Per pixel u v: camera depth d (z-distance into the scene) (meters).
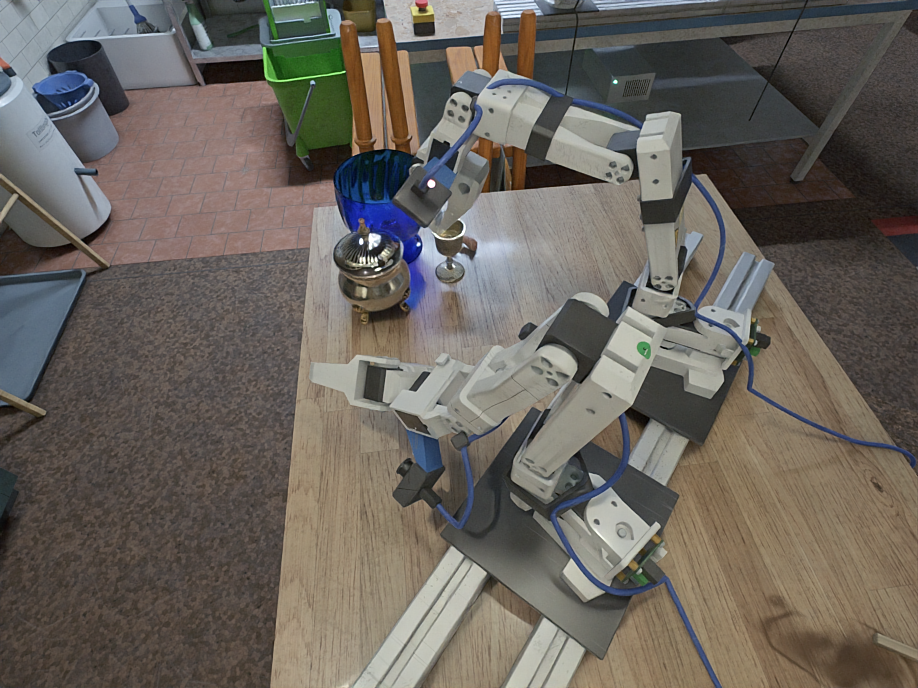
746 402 0.557
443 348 0.607
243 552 1.336
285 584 0.450
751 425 0.540
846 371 1.660
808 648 0.415
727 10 1.600
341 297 0.659
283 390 1.640
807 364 0.587
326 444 0.532
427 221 0.399
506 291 0.662
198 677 1.169
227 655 1.194
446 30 1.555
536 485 0.353
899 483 0.500
